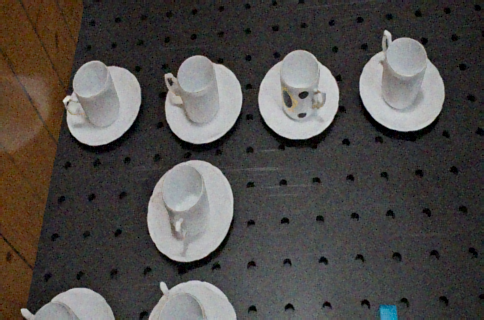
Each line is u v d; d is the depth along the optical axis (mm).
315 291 646
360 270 651
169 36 881
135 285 679
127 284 681
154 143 781
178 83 733
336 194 704
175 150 770
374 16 845
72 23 885
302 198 708
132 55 871
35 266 710
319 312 633
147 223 719
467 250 646
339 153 734
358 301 633
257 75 818
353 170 718
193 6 908
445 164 705
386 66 709
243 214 707
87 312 660
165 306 587
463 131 726
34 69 738
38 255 717
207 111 755
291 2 883
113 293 677
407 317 618
